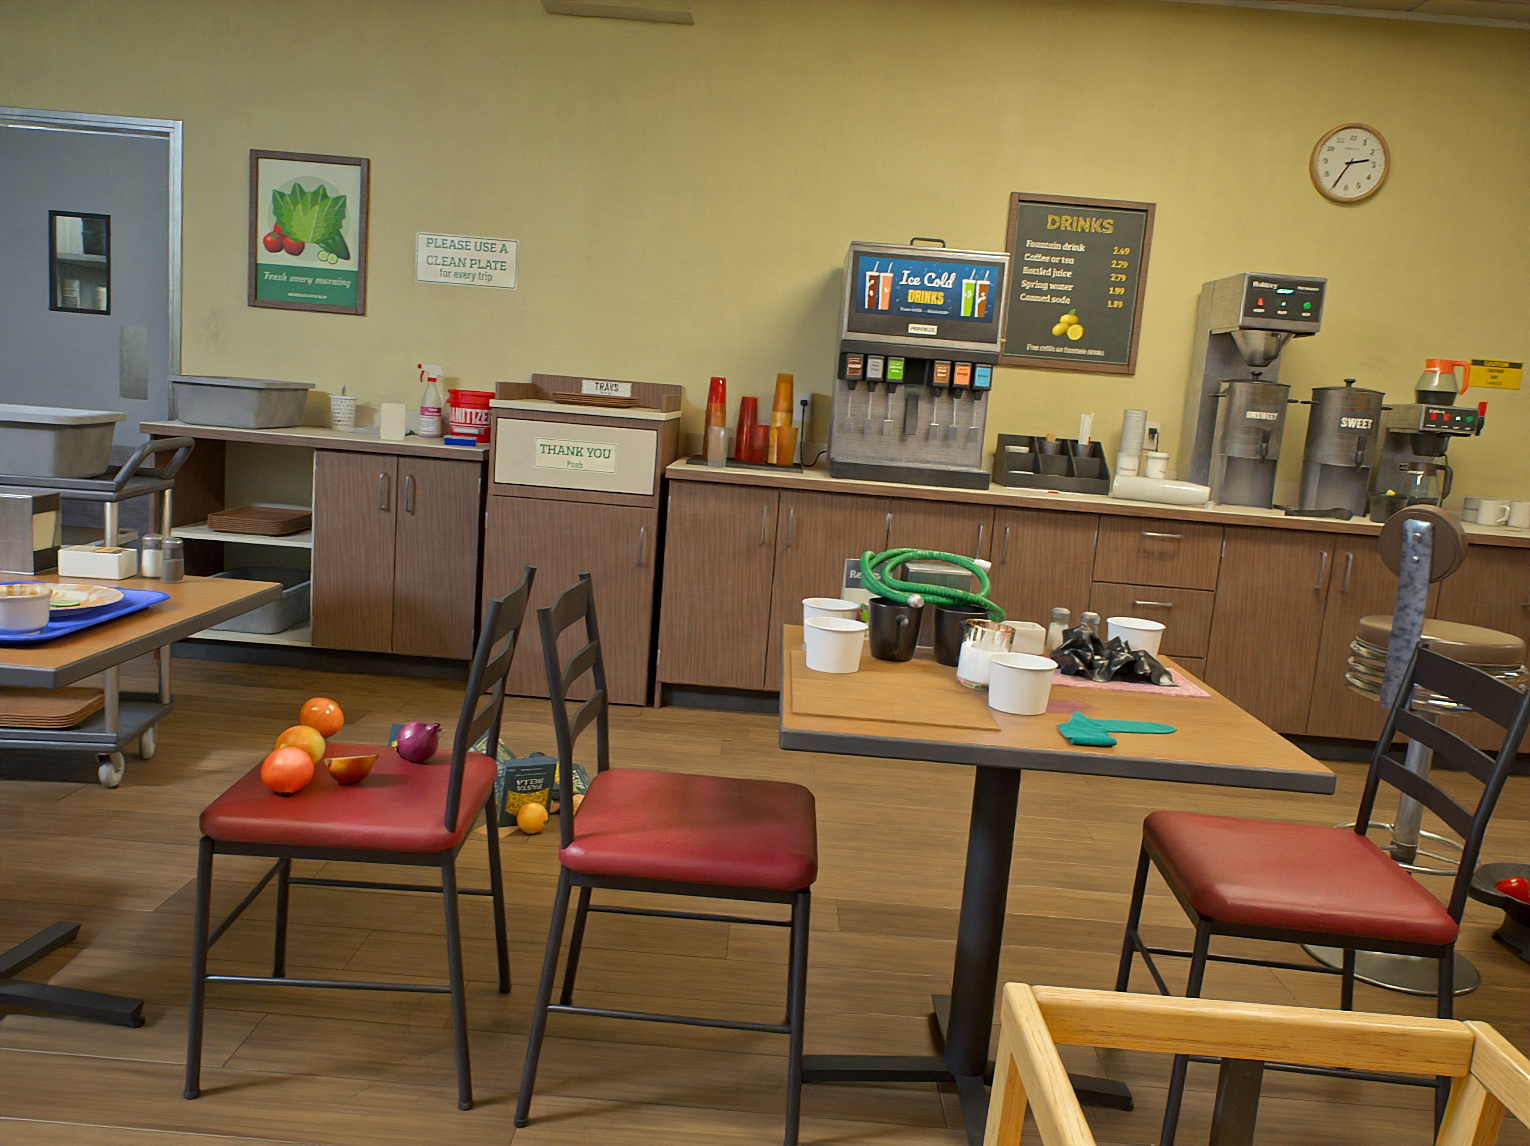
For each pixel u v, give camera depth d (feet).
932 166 15.987
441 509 14.742
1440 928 6.085
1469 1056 3.149
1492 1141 3.132
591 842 6.185
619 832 6.313
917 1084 7.066
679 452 16.617
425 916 8.710
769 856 6.185
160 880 8.946
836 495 14.303
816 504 14.323
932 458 15.200
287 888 7.585
